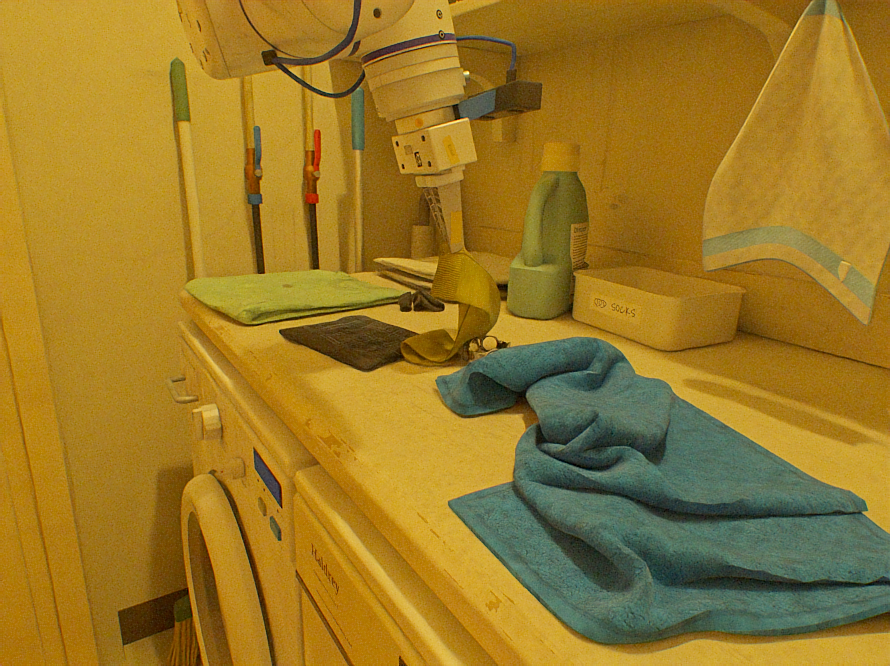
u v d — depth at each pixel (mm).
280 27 434
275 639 730
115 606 1313
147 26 1116
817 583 333
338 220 1426
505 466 466
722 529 383
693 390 639
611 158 1062
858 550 359
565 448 425
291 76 515
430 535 384
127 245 1190
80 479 1206
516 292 909
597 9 845
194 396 945
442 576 361
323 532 507
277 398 617
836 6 477
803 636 303
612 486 391
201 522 826
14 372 964
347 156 1398
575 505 372
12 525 1026
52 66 1053
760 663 286
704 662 286
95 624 1260
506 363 554
